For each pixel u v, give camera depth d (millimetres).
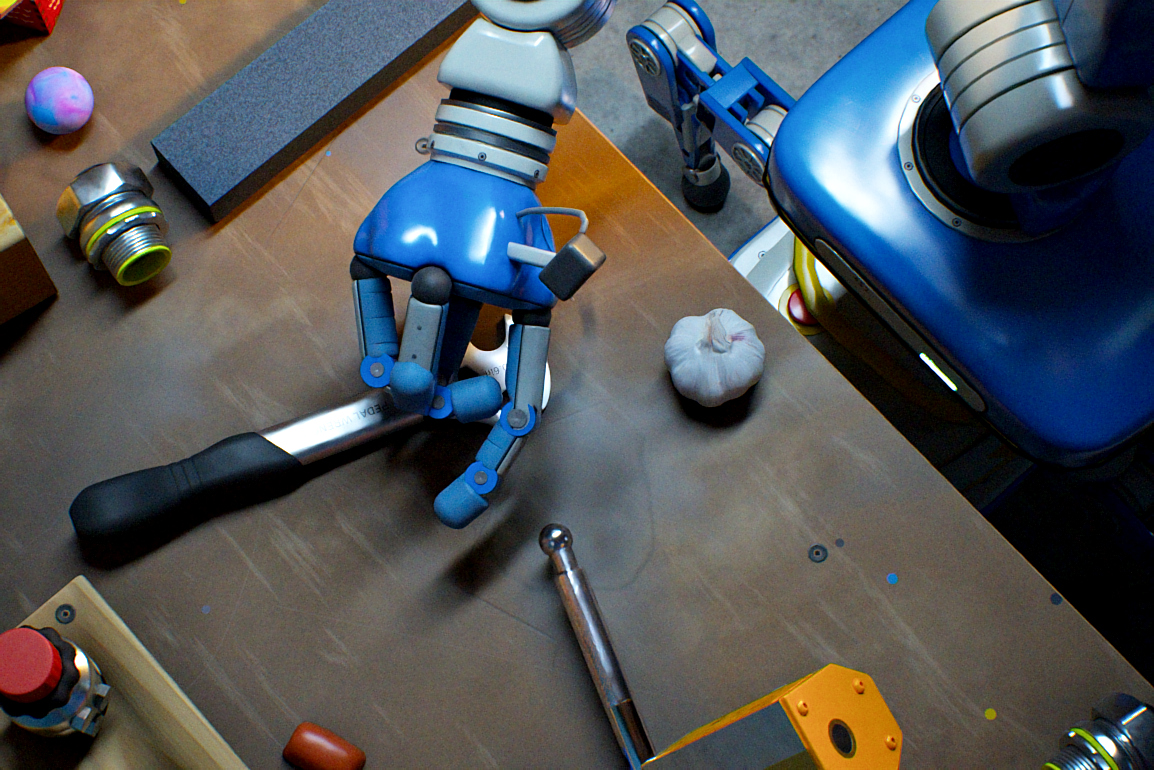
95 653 1038
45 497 1102
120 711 1030
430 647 1076
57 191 1154
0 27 1184
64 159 1159
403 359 1010
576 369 1120
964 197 1390
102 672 1035
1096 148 1278
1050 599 1080
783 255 1775
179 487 1072
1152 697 1064
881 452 1104
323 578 1087
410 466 1105
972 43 1269
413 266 1001
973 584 1083
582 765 1057
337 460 1106
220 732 1064
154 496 1069
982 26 1265
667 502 1097
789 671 1070
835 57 2144
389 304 1044
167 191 1153
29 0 1147
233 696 1069
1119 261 1378
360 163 1157
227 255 1141
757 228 2089
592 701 1067
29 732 1027
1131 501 1741
